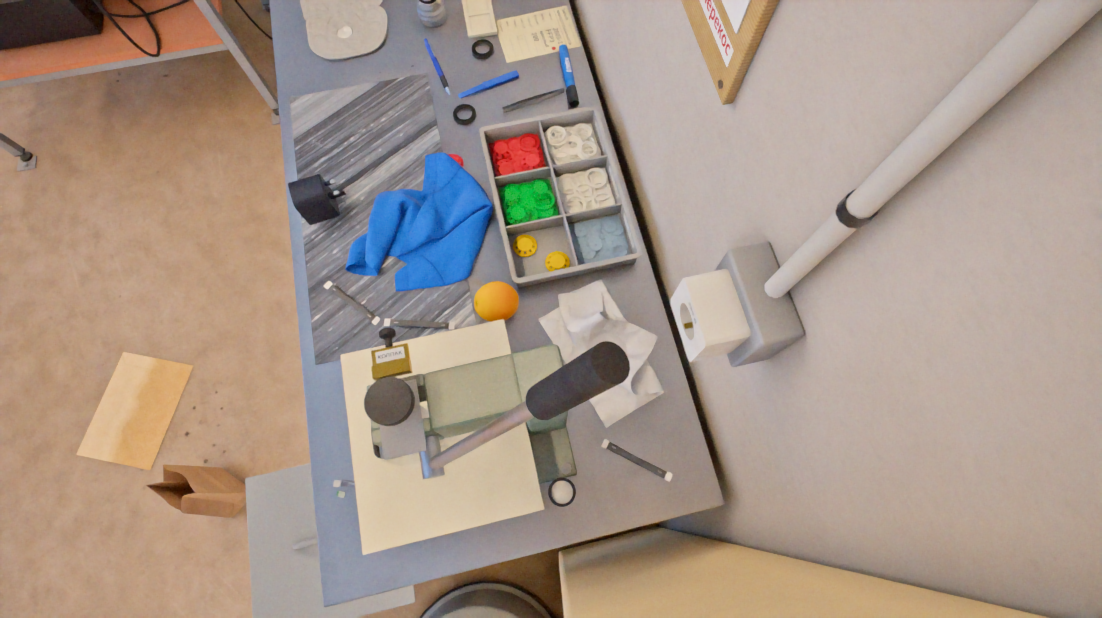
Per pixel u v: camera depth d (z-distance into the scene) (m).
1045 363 0.297
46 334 1.778
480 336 0.833
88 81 2.094
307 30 1.103
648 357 0.903
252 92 2.086
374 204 0.957
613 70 1.003
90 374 1.739
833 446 0.530
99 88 2.084
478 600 1.412
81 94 2.075
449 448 0.555
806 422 0.573
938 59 0.322
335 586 0.791
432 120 1.043
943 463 0.389
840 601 0.441
